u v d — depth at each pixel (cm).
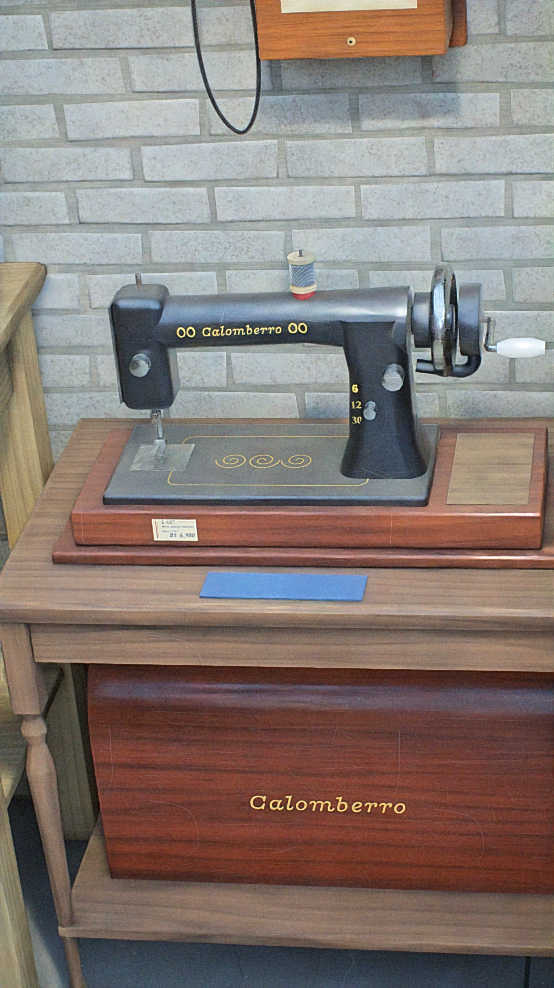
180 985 262.5
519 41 234.3
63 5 240.4
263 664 226.3
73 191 251.8
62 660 230.2
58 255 256.2
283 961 265.0
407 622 218.8
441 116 239.8
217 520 227.9
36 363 259.1
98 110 245.9
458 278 249.6
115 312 225.9
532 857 245.8
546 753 238.1
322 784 245.2
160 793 249.6
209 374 261.1
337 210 247.6
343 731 241.3
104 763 248.7
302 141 244.1
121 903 253.1
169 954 267.9
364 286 252.2
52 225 254.5
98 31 240.9
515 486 227.0
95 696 245.8
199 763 246.5
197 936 247.5
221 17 237.8
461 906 247.6
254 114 235.2
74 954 252.5
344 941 244.3
